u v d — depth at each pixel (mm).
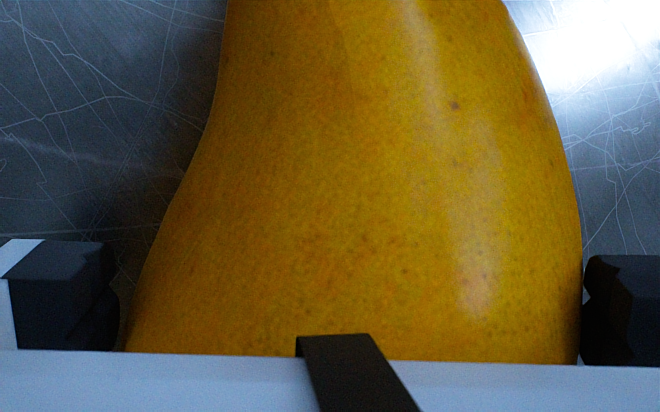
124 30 124
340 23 88
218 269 89
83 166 126
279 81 90
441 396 51
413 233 84
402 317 83
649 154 161
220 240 90
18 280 90
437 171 86
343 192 85
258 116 92
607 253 162
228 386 51
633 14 153
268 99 91
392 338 83
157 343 92
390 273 84
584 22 150
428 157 86
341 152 86
